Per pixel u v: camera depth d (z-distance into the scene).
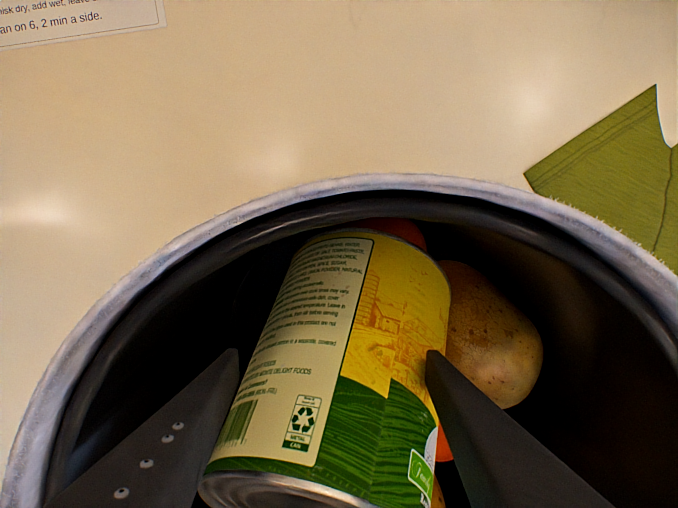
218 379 0.137
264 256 0.343
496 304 0.237
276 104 0.384
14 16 0.373
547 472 0.096
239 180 0.391
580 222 0.121
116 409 0.166
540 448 0.104
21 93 0.381
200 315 0.248
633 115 0.386
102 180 0.390
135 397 0.184
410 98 0.385
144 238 0.395
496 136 0.389
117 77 0.381
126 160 0.388
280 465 0.130
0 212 0.392
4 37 0.375
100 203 0.392
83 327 0.121
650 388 0.160
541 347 0.232
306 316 0.168
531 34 0.380
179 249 0.122
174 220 0.394
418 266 0.188
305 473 0.128
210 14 0.376
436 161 0.391
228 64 0.380
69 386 0.136
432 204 0.132
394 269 0.182
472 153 0.391
